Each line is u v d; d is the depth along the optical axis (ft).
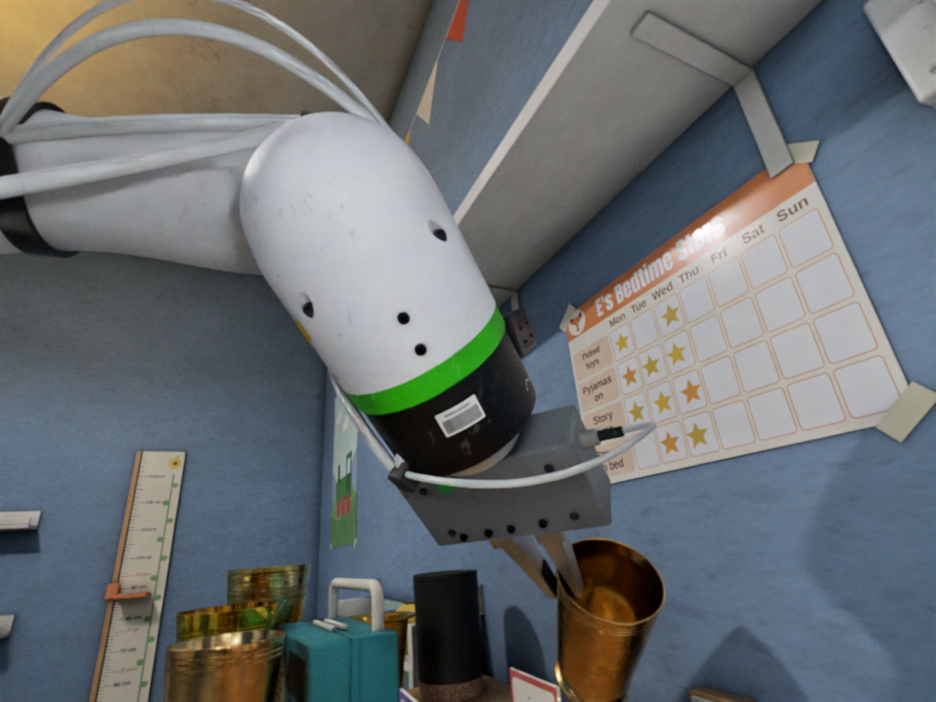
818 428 1.060
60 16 4.161
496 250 2.017
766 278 1.203
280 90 4.966
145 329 6.842
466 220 1.818
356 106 0.897
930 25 0.874
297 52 4.608
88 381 6.311
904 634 0.897
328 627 1.370
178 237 1.029
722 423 1.273
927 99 0.872
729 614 1.209
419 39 4.515
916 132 0.957
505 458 0.961
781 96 1.221
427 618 1.910
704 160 1.417
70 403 6.137
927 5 0.881
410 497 1.095
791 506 1.101
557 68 1.293
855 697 0.955
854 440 1.001
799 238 1.139
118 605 5.569
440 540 1.156
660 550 1.421
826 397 1.052
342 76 0.854
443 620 1.888
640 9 1.135
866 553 0.963
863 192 1.032
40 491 5.687
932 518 0.878
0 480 5.573
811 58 1.161
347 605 3.740
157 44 4.442
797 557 1.078
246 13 4.249
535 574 1.200
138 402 6.463
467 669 1.848
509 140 1.511
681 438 1.386
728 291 1.296
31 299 6.387
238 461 6.709
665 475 1.431
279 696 1.390
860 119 1.051
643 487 1.504
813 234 1.111
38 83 0.809
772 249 1.196
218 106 5.085
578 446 0.934
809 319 1.100
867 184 1.026
